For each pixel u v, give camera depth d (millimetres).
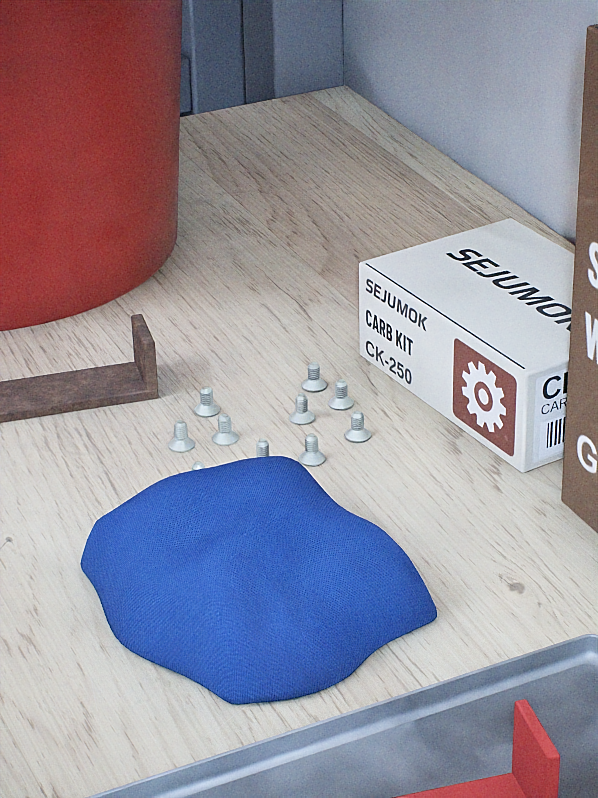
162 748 684
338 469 843
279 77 1227
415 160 1138
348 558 727
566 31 1023
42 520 813
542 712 694
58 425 881
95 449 862
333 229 1057
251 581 709
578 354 774
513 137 1101
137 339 899
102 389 898
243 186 1110
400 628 734
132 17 920
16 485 837
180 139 1174
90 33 902
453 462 846
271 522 729
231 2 1345
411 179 1114
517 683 708
